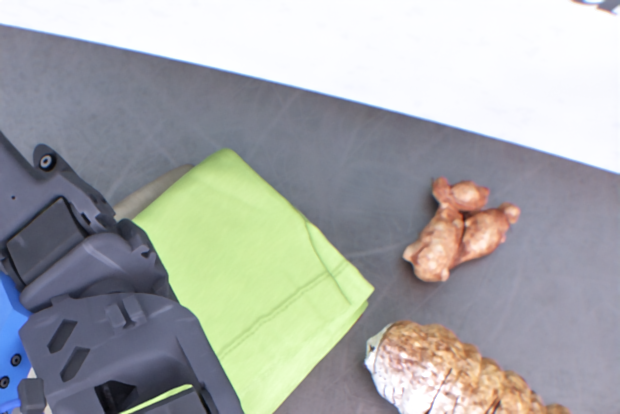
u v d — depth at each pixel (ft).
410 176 2.410
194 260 2.307
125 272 1.675
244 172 2.316
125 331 1.612
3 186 1.671
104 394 1.641
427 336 2.236
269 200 2.311
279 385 2.313
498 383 2.201
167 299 1.631
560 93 1.170
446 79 1.215
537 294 2.382
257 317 2.294
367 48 1.194
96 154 2.419
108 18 1.271
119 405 1.662
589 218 2.399
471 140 2.418
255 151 2.418
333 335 2.316
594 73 1.106
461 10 1.064
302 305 2.303
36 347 1.625
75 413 1.579
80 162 2.418
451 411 2.208
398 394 2.250
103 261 1.643
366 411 2.359
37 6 1.278
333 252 2.318
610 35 1.024
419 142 2.418
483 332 2.374
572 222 2.398
